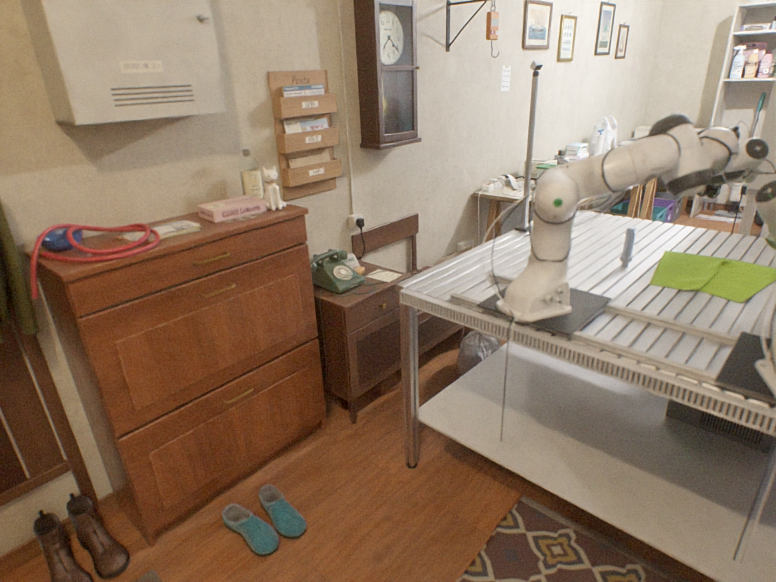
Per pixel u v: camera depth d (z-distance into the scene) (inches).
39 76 55.47
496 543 67.12
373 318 85.91
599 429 74.00
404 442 79.24
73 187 60.65
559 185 49.09
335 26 83.71
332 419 92.75
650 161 48.35
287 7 76.18
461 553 66.23
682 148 49.84
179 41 59.43
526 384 85.08
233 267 66.93
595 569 63.28
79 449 69.10
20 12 52.91
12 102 54.27
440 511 72.64
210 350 66.88
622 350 49.26
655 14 197.29
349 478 79.13
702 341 52.36
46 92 56.31
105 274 54.51
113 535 70.68
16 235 57.53
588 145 179.08
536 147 149.23
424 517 71.75
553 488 63.97
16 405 61.45
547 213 50.42
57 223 60.32
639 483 64.26
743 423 42.22
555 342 52.47
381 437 87.74
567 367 89.45
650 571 62.70
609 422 75.37
